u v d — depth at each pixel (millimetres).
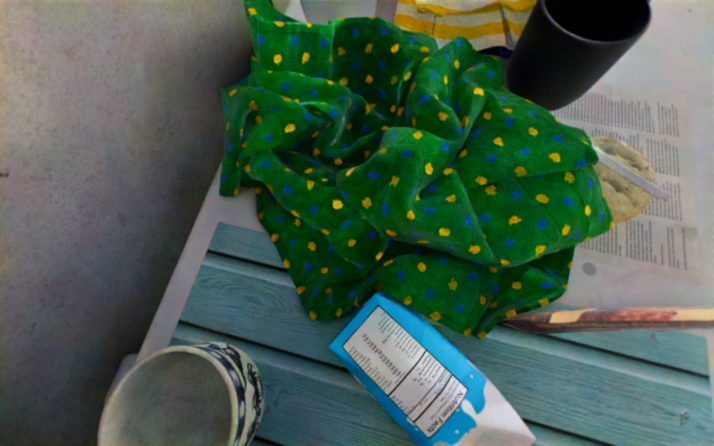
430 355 225
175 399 267
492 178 252
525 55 303
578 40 257
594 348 277
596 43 254
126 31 345
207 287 315
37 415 340
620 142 320
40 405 340
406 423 221
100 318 391
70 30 292
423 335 233
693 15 389
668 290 290
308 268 309
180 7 408
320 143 302
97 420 420
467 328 269
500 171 251
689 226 307
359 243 276
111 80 340
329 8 316
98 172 348
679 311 231
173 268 503
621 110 352
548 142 260
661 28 386
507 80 347
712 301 284
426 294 267
